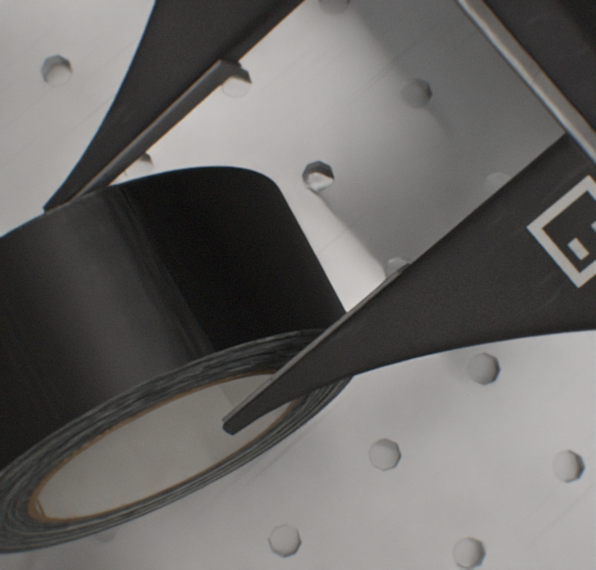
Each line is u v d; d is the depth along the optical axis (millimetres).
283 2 361
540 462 604
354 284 610
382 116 615
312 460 604
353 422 605
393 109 615
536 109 615
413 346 361
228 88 628
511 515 602
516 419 605
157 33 365
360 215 612
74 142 614
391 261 621
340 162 614
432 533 602
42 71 621
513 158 614
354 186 613
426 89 627
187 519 602
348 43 618
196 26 362
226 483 603
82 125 615
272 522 602
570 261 348
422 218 612
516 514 602
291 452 604
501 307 354
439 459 604
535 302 352
